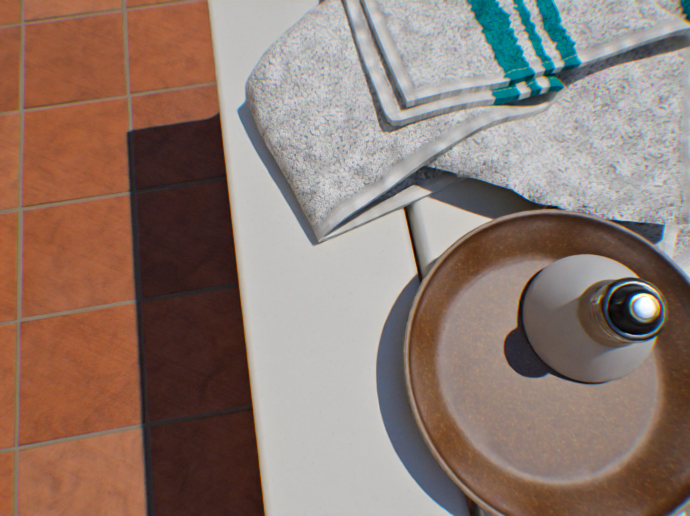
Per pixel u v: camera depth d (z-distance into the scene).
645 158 0.242
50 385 0.940
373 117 0.247
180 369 0.948
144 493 0.887
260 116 0.257
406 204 0.260
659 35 0.239
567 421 0.229
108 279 0.998
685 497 0.202
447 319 0.242
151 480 0.895
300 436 0.231
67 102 1.111
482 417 0.230
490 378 0.235
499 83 0.242
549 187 0.240
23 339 0.964
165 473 0.898
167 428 0.919
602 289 0.196
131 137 1.088
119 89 1.120
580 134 0.253
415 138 0.240
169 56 1.144
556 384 0.234
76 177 1.059
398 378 0.239
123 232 1.026
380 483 0.226
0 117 1.100
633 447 0.226
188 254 1.012
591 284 0.212
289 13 0.298
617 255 0.241
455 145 0.241
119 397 0.933
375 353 0.242
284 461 0.228
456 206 0.263
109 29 1.165
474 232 0.233
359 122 0.248
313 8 0.273
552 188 0.240
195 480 0.894
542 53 0.246
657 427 0.227
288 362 0.241
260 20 0.296
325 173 0.245
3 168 1.066
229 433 0.916
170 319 0.974
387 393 0.237
